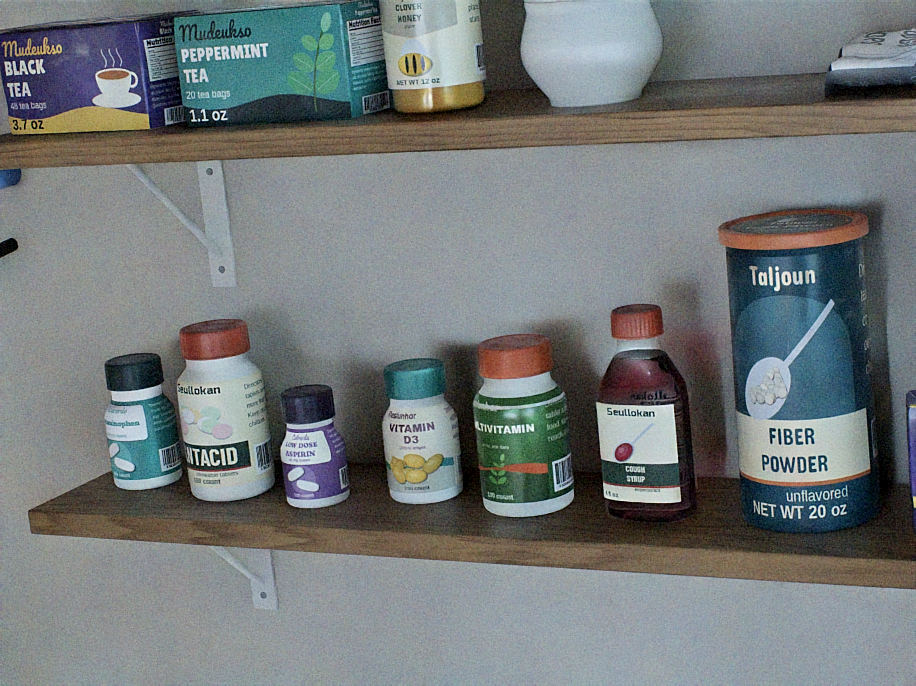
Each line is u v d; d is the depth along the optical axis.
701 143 1.343
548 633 1.485
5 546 1.706
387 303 1.481
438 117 1.252
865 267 1.312
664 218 1.367
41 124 1.413
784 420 1.238
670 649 1.442
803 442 1.238
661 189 1.363
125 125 1.373
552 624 1.481
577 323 1.415
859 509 1.253
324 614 1.572
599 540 1.281
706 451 1.393
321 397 1.402
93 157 1.357
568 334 1.420
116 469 1.508
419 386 1.382
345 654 1.572
